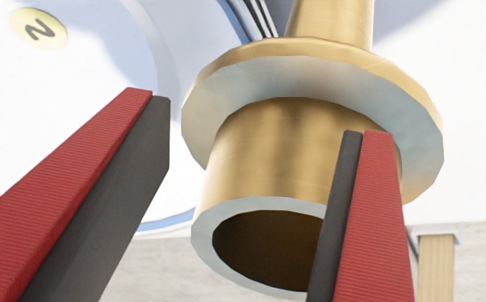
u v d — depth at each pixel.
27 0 0.269
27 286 0.054
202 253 0.107
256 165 0.097
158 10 0.252
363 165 0.068
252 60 0.102
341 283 0.055
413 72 0.292
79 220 0.060
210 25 0.248
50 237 0.057
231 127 0.106
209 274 2.098
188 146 0.120
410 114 0.104
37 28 0.279
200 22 0.249
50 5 0.269
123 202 0.067
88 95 0.305
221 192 0.097
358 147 0.072
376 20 0.275
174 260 2.070
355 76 0.101
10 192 0.060
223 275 0.111
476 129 0.311
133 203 0.070
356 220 0.061
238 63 0.103
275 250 0.115
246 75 0.104
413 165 0.111
